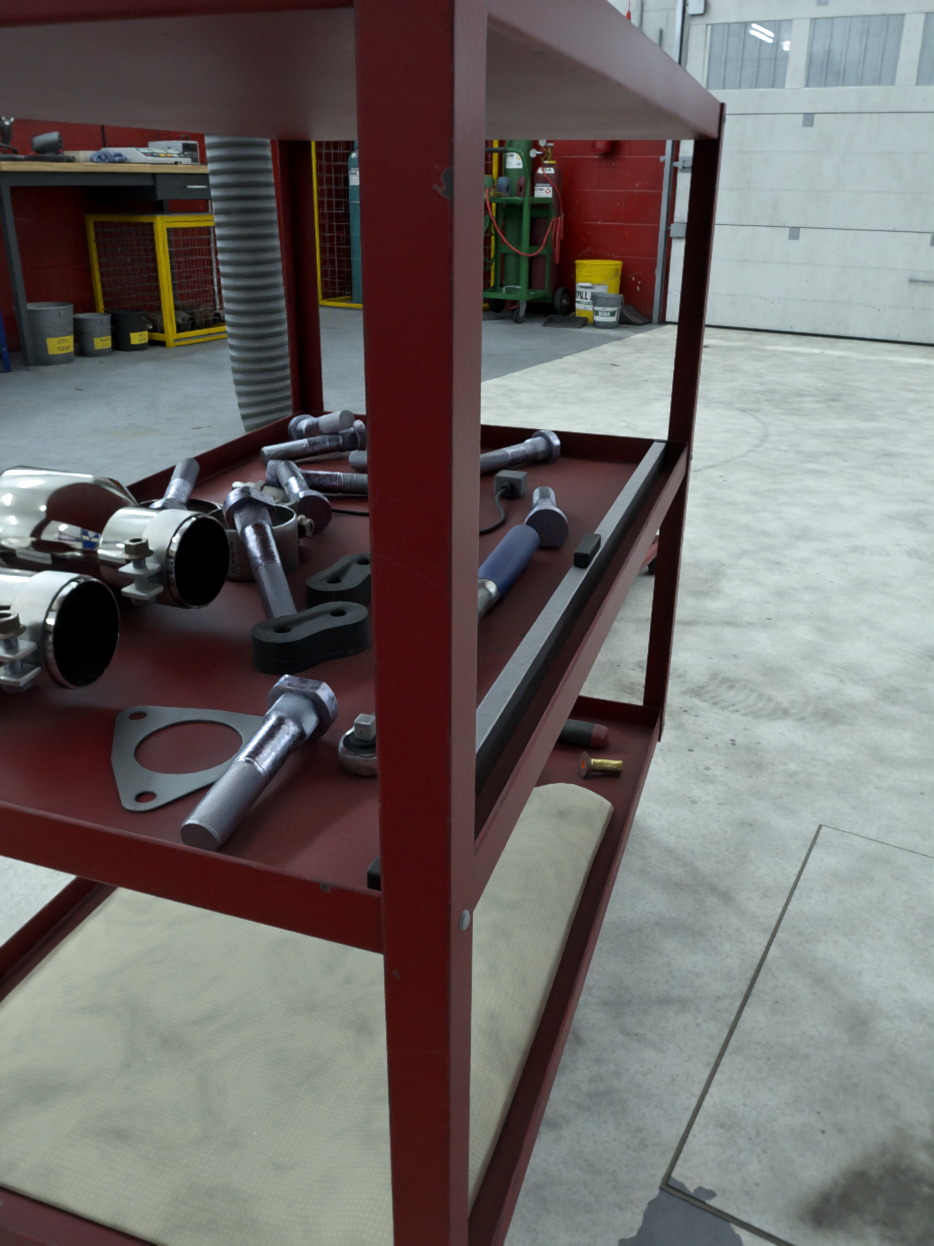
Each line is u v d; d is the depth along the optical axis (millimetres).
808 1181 863
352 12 288
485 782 532
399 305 303
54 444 3284
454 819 379
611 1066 982
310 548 874
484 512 975
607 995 1069
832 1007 1051
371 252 300
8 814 461
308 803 515
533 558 857
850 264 5668
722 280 6065
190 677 645
